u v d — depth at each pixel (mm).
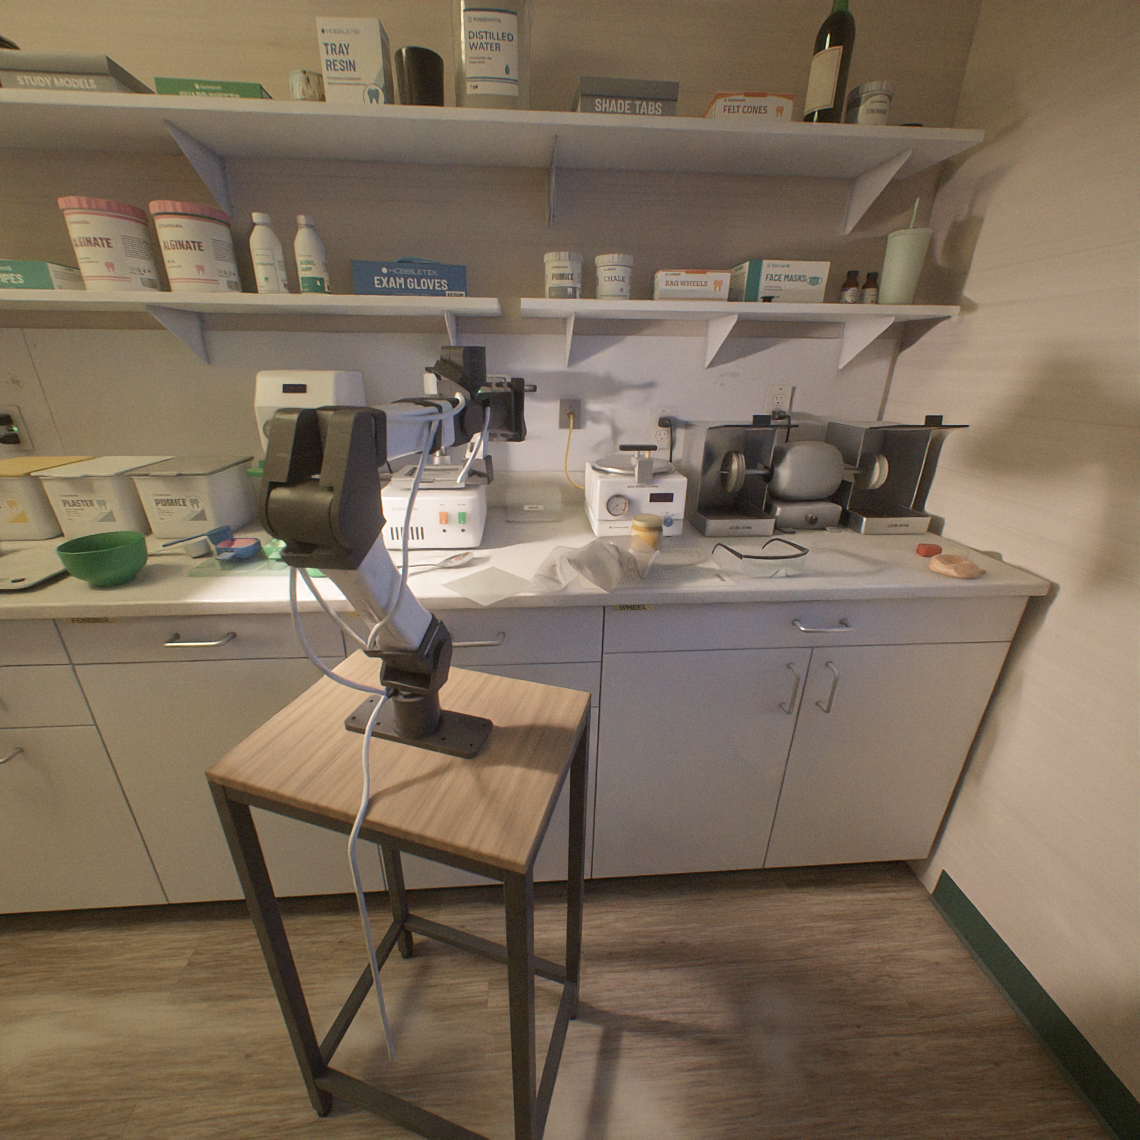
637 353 1351
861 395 1433
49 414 1308
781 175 1224
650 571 1018
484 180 1193
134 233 1067
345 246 1223
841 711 1107
